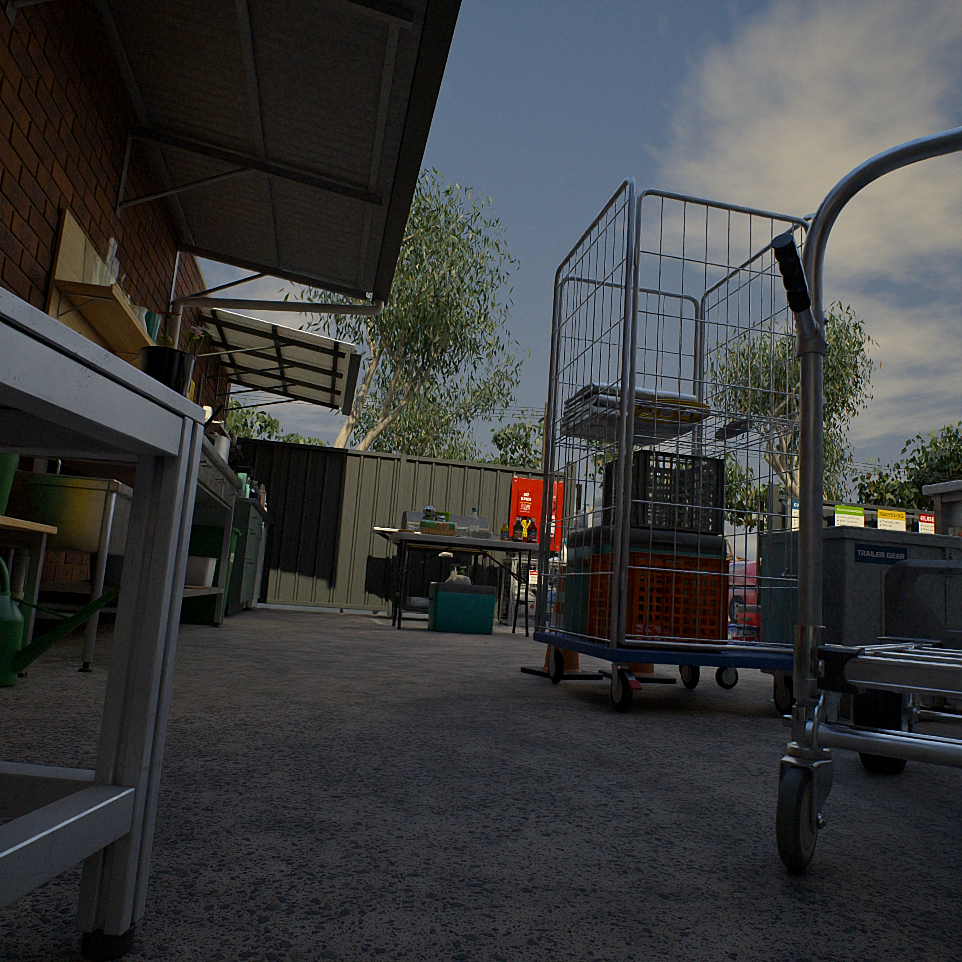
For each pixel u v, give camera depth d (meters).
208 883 0.760
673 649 2.234
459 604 5.795
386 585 8.097
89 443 0.658
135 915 0.617
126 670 0.626
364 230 4.287
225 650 3.136
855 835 1.086
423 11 2.662
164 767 1.198
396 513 8.197
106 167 3.384
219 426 6.291
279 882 0.776
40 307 2.818
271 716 1.714
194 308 5.697
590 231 2.738
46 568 3.154
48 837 0.493
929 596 2.392
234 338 6.451
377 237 4.432
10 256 2.521
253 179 4.020
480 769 1.345
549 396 3.030
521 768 1.375
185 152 3.722
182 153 3.891
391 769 1.298
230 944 0.636
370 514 8.176
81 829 0.532
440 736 1.623
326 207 4.173
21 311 0.434
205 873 0.785
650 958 0.665
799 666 0.996
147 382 0.585
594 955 0.664
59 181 2.867
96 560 2.242
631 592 2.221
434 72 2.841
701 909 0.782
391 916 0.715
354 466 8.205
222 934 0.653
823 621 2.404
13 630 1.845
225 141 3.705
